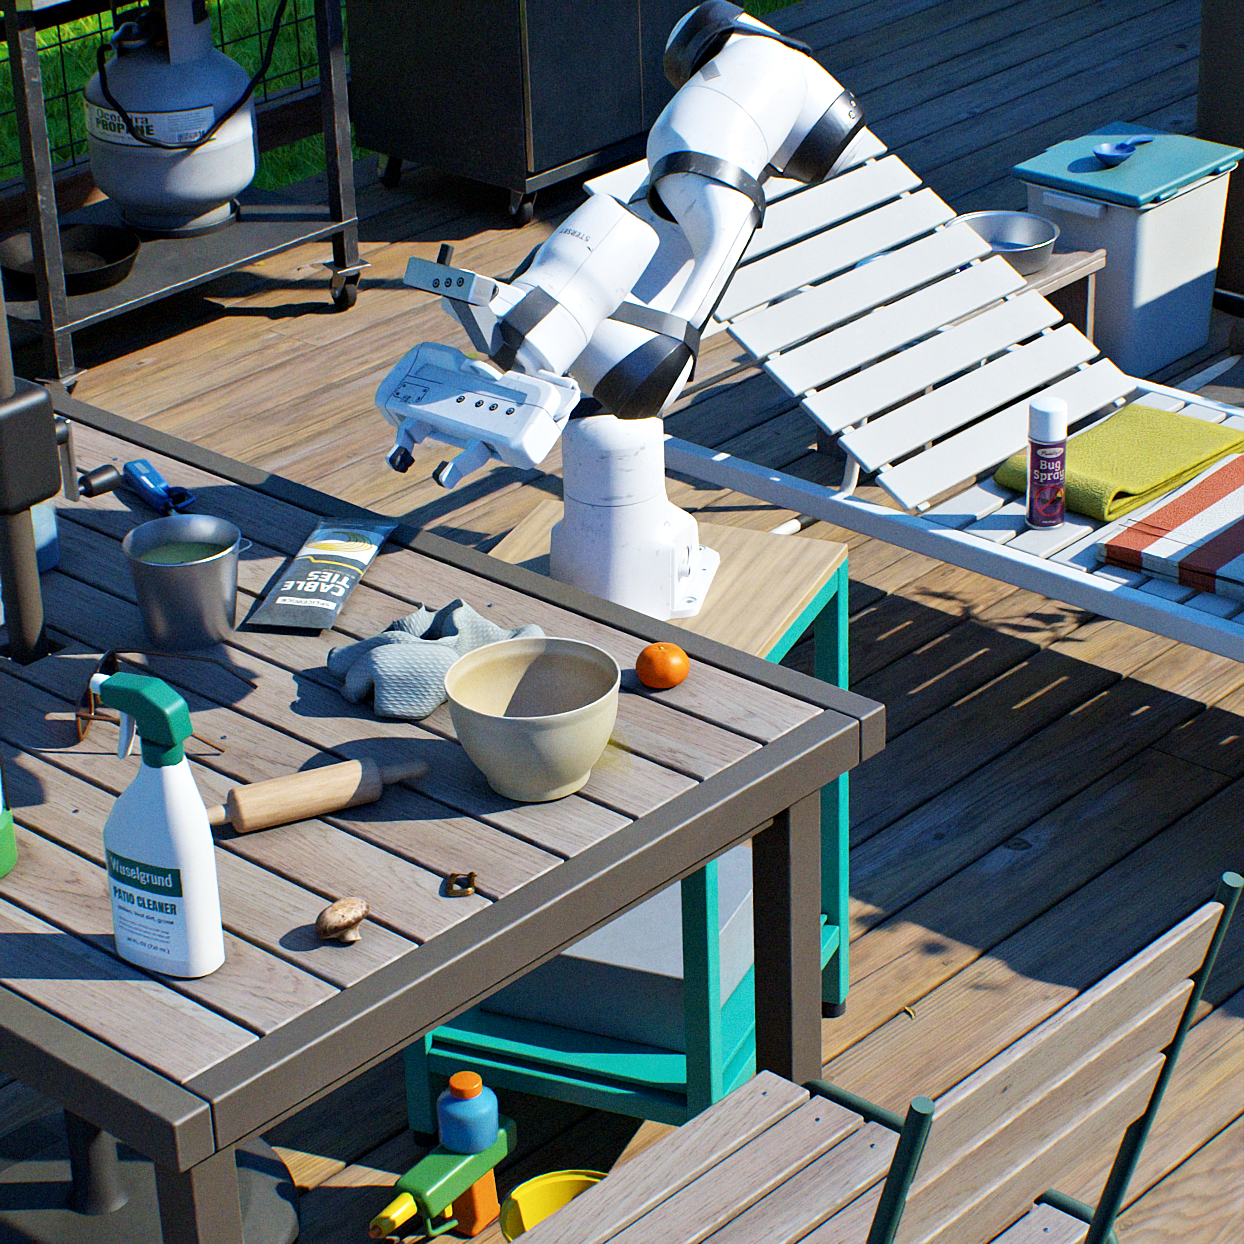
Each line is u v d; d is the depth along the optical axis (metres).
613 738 3.123
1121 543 4.319
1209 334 5.948
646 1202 2.957
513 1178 3.739
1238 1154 3.734
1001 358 4.791
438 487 5.458
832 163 3.259
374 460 5.566
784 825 3.184
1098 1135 2.687
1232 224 5.971
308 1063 2.680
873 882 4.290
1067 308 5.638
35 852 2.967
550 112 6.418
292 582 3.403
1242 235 5.962
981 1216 2.570
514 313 2.893
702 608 3.613
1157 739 4.615
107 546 3.545
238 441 5.658
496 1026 3.748
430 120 6.579
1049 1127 2.577
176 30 5.890
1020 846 4.359
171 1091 2.621
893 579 5.090
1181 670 4.791
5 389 3.192
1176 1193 3.673
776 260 4.754
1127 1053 2.626
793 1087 3.109
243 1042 2.682
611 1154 3.775
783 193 4.869
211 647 3.321
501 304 2.908
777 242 4.783
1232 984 4.046
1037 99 7.202
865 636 4.921
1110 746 4.595
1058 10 7.804
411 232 6.570
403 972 2.766
